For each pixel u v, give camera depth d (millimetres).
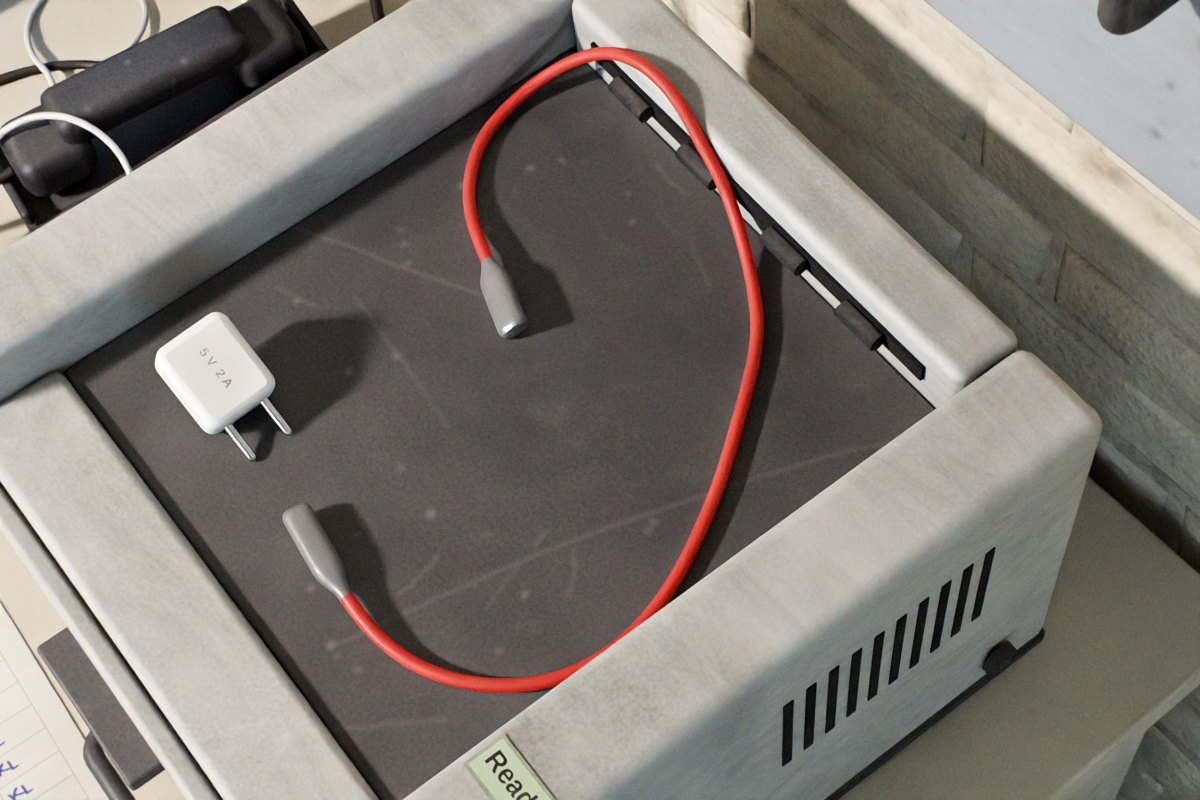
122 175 1167
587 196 937
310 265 930
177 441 889
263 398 876
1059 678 1015
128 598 847
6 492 905
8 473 881
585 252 922
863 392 875
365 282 923
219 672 827
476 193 943
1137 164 699
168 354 866
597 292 911
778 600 792
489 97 969
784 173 892
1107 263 959
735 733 803
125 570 853
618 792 765
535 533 854
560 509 858
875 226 875
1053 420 822
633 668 783
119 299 902
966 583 856
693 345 893
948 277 860
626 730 771
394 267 926
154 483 880
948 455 818
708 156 905
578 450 872
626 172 942
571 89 968
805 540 804
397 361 901
